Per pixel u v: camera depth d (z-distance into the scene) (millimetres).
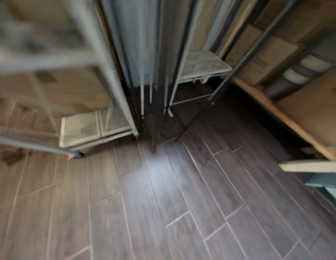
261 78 603
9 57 144
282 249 412
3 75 266
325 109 424
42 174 464
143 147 581
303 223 466
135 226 404
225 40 664
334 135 423
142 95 481
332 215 496
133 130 473
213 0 528
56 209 406
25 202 408
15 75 275
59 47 503
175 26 62
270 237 428
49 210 403
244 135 702
